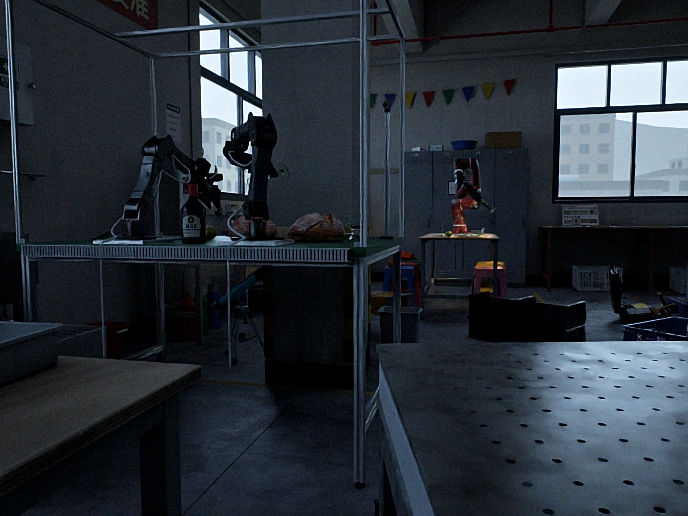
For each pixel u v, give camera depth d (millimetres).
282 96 2902
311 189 2901
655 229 6420
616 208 7133
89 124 3586
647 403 382
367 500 1775
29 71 2920
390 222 7838
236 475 1950
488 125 7431
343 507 1733
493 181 7033
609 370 464
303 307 2959
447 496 255
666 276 6971
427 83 7579
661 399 390
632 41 6950
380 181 7830
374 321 4831
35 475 416
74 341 2768
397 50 7459
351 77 2809
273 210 2959
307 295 2949
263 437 2286
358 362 1828
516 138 7022
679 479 271
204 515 1688
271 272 2983
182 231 2027
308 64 2856
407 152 7262
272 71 2905
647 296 6307
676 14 6815
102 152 3716
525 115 7311
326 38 2824
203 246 1908
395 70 7669
